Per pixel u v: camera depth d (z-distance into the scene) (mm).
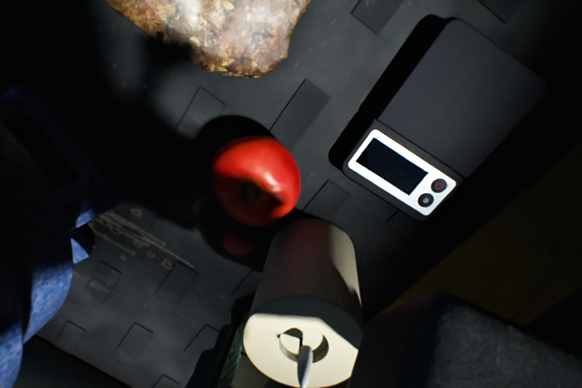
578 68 207
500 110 204
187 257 299
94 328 349
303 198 263
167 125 252
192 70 234
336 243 239
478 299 273
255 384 326
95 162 272
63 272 148
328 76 226
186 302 320
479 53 194
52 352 358
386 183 232
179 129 251
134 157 266
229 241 258
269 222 218
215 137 252
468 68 197
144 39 229
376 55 217
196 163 262
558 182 229
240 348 190
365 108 231
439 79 202
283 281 193
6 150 126
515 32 203
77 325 350
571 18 197
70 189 170
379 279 284
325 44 218
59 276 146
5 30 239
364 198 257
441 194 231
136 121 254
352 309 183
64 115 259
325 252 221
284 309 181
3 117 155
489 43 191
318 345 197
